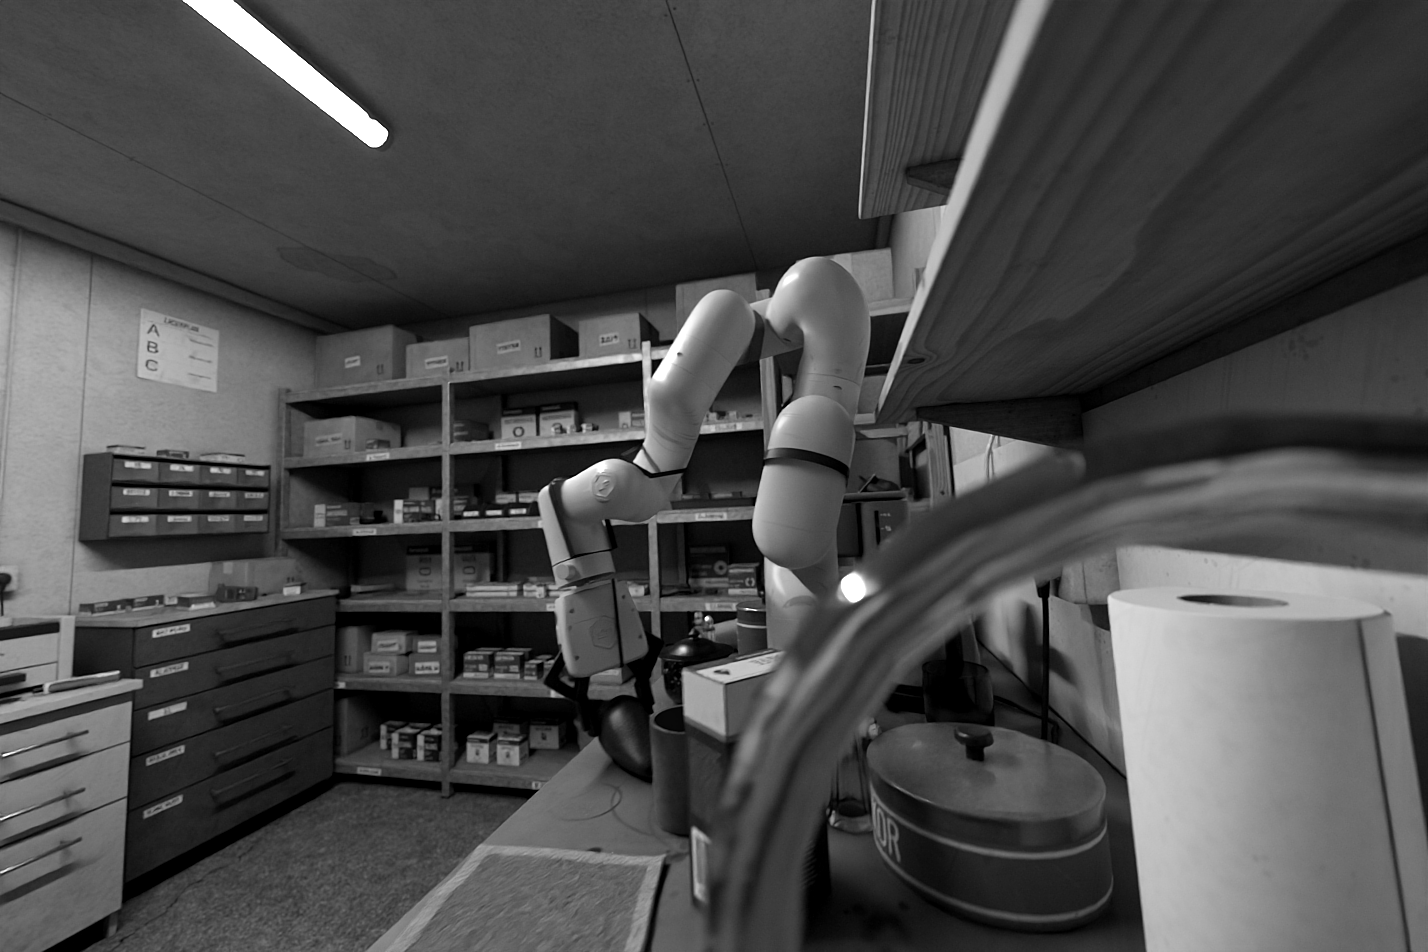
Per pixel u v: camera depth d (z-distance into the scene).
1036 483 0.108
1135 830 0.296
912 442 1.760
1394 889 0.224
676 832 0.488
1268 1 0.132
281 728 2.253
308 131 1.649
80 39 1.316
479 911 0.396
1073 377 0.524
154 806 1.861
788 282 0.674
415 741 2.558
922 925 0.371
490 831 2.125
